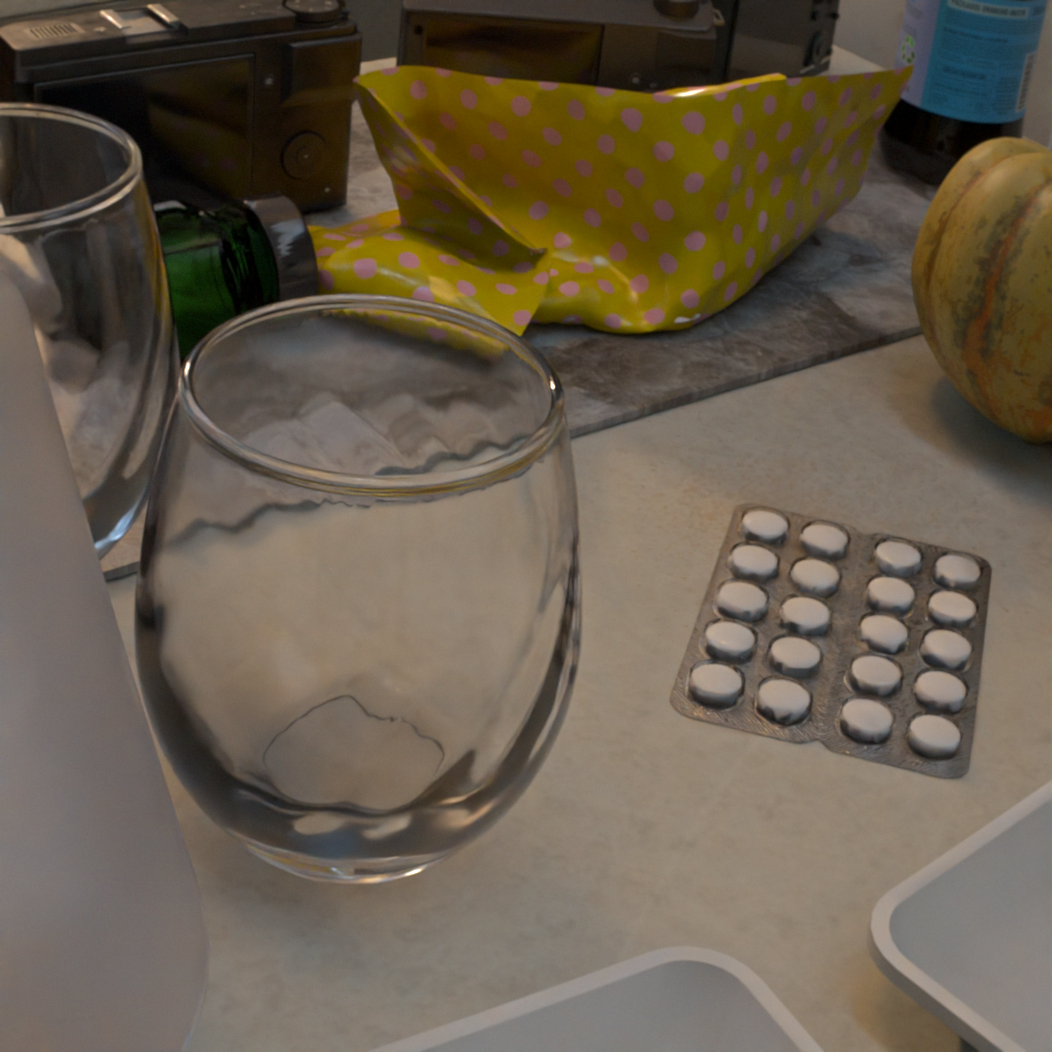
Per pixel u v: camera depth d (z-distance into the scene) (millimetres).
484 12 657
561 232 592
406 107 593
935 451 545
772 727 429
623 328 575
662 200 563
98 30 562
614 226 583
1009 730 436
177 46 570
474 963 360
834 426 551
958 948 364
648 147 557
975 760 426
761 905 380
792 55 772
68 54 553
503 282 559
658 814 401
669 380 557
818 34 790
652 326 576
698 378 560
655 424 542
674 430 540
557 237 591
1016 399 517
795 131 589
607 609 463
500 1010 321
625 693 436
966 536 507
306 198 625
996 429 560
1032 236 491
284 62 592
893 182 711
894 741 429
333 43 596
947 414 565
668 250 572
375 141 577
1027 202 497
